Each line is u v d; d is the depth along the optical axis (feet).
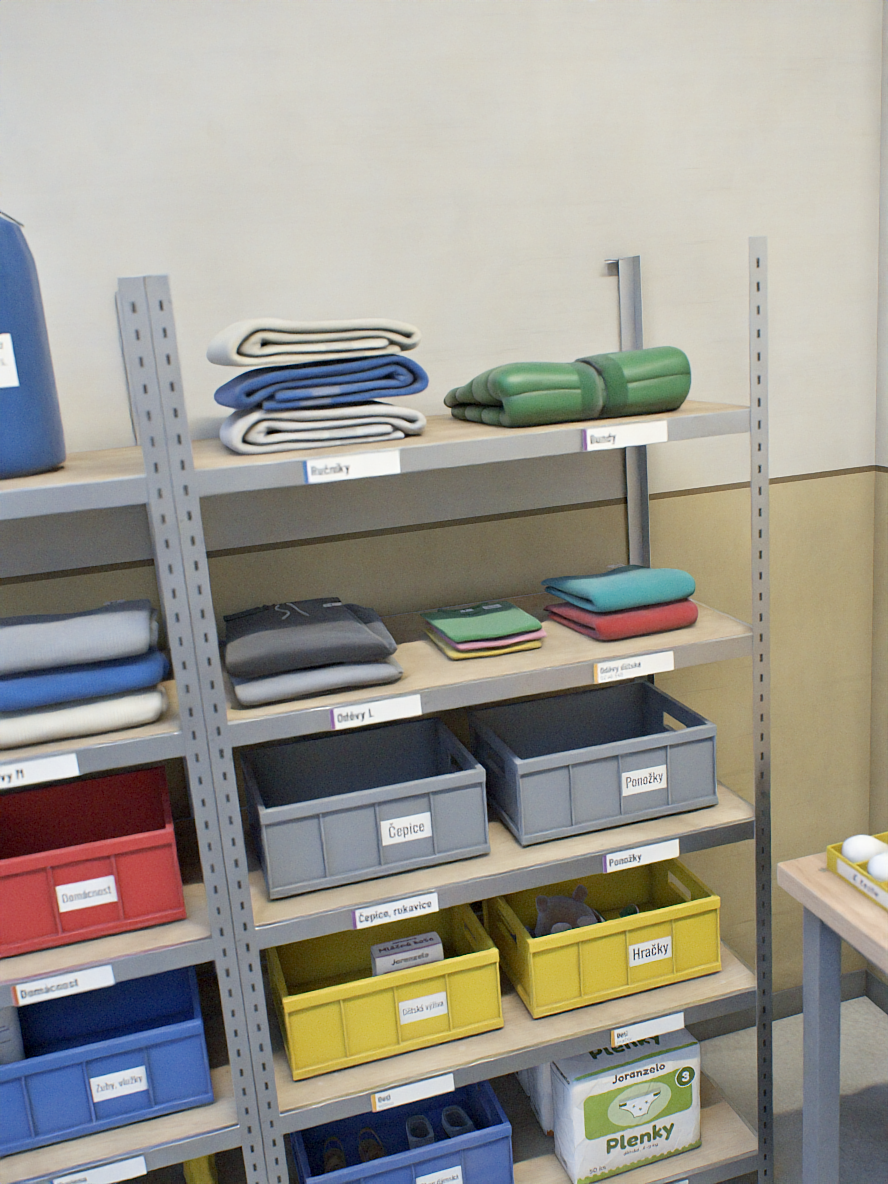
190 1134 6.210
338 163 6.893
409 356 7.278
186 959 5.940
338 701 5.930
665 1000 7.059
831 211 7.933
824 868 6.034
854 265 8.078
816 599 8.598
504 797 6.957
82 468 5.840
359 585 7.511
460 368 7.394
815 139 7.780
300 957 7.421
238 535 7.203
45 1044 7.028
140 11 6.401
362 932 7.516
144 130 6.539
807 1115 6.413
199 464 5.615
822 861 6.124
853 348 8.222
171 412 5.313
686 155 7.533
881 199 8.001
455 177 7.118
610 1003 7.072
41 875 5.866
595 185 7.394
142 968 5.879
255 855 6.849
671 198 7.567
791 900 9.154
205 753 5.718
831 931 6.047
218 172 6.704
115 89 6.449
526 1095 8.126
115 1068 6.220
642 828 6.808
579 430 5.946
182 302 6.802
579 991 7.017
